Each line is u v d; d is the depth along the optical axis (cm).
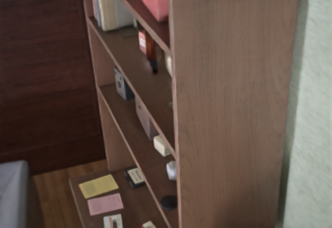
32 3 273.4
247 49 92.1
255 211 116.8
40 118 313.1
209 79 92.5
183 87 91.4
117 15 157.5
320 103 96.0
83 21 287.9
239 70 93.9
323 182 101.5
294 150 109.9
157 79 130.3
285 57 96.2
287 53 95.9
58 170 338.3
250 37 91.0
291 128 109.0
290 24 92.6
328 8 86.8
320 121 97.4
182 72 89.6
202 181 105.6
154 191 134.6
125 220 184.0
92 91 313.6
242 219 116.6
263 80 97.3
